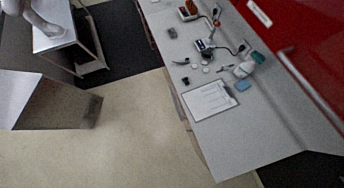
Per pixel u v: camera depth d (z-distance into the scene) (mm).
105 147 1548
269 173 1082
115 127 1628
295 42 255
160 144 1531
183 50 934
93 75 1922
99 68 1809
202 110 766
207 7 1054
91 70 1802
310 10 216
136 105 1721
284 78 638
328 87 231
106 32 2224
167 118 1638
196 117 752
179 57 914
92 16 2231
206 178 1386
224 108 764
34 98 936
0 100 906
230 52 909
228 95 792
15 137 1642
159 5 1120
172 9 1094
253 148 683
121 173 1440
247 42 782
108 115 1689
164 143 1533
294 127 684
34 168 1501
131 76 1885
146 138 1563
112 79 1882
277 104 736
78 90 1328
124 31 2213
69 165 1495
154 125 1614
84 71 1782
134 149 1524
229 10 829
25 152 1570
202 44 904
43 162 1520
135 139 1564
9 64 1118
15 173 1491
